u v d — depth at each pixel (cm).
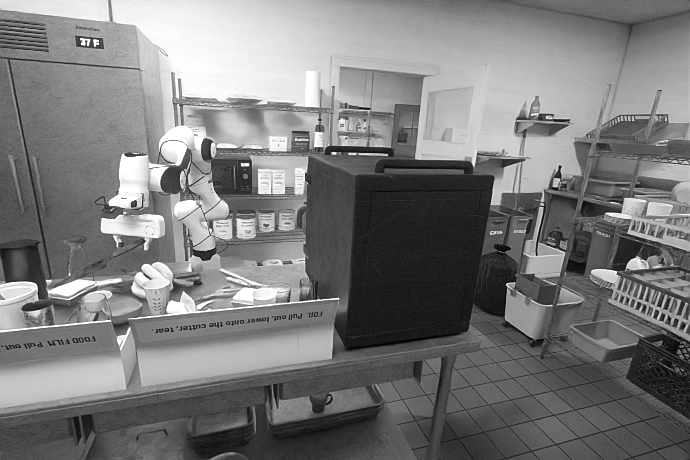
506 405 209.4
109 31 208.0
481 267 315.1
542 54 383.6
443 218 101.5
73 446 140.4
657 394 190.6
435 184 97.6
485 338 276.4
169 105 295.8
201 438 136.6
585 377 237.3
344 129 773.0
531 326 264.3
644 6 348.9
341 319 107.3
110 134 222.7
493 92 379.5
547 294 262.1
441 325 113.0
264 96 315.0
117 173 229.9
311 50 315.5
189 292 136.2
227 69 300.6
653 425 200.1
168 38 282.5
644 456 180.2
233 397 101.9
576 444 185.2
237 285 144.0
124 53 213.1
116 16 269.1
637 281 190.1
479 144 392.7
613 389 227.3
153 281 120.8
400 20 330.4
